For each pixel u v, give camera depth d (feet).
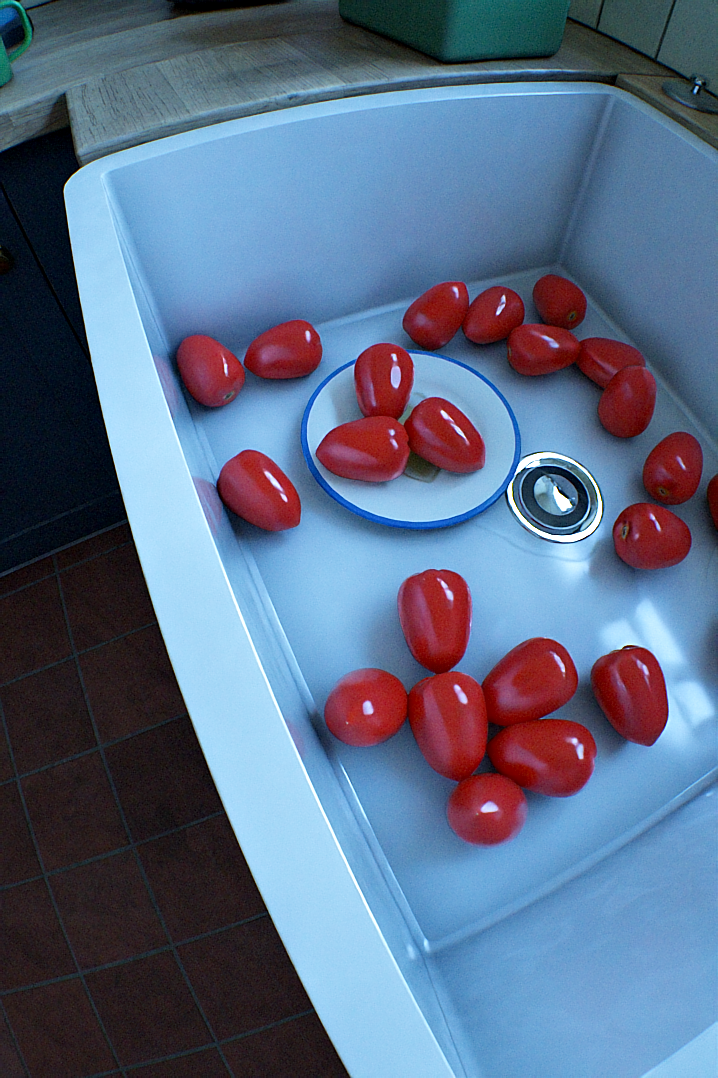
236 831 0.495
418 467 1.505
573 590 1.376
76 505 3.233
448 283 1.562
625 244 1.588
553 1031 0.537
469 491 1.441
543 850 1.104
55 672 3.443
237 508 1.344
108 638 3.559
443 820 1.138
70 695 3.380
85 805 3.074
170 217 1.205
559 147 1.448
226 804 0.507
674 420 1.631
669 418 1.633
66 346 2.229
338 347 1.724
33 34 1.666
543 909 0.973
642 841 1.049
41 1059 2.313
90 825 3.021
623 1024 0.480
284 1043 2.489
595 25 1.559
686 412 1.644
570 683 1.119
